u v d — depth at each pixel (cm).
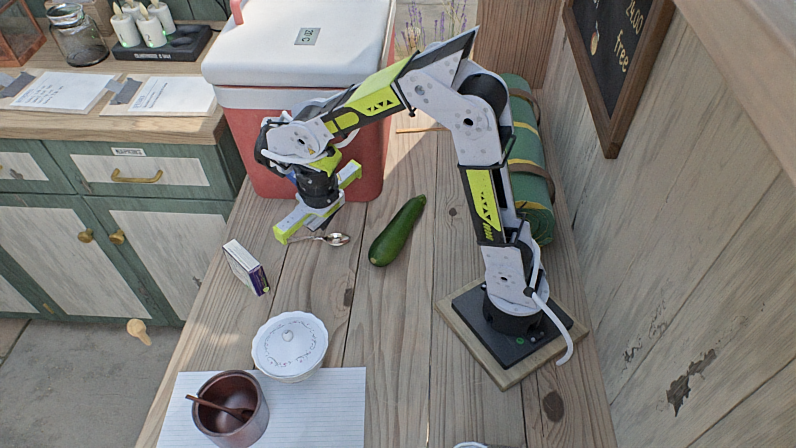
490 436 71.8
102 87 112.3
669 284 57.0
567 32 99.4
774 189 40.3
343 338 82.9
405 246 95.8
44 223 129.8
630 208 69.0
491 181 59.8
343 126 62.7
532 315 74.6
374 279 90.8
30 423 154.5
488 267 71.3
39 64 120.5
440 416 73.9
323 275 91.6
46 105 108.0
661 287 58.9
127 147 108.2
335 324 84.7
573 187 97.2
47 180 117.8
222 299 88.7
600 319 79.2
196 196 118.1
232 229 99.8
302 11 93.0
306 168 72.7
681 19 56.8
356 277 92.3
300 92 83.8
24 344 172.9
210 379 71.2
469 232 97.7
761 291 41.3
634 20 68.1
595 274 82.4
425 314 85.6
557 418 73.3
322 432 72.7
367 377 78.2
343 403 75.5
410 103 56.0
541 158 94.6
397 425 73.2
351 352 81.2
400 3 341.0
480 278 88.2
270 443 71.9
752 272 42.6
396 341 82.3
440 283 89.8
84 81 114.1
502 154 57.5
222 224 124.9
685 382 52.7
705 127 50.8
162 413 75.3
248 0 96.6
